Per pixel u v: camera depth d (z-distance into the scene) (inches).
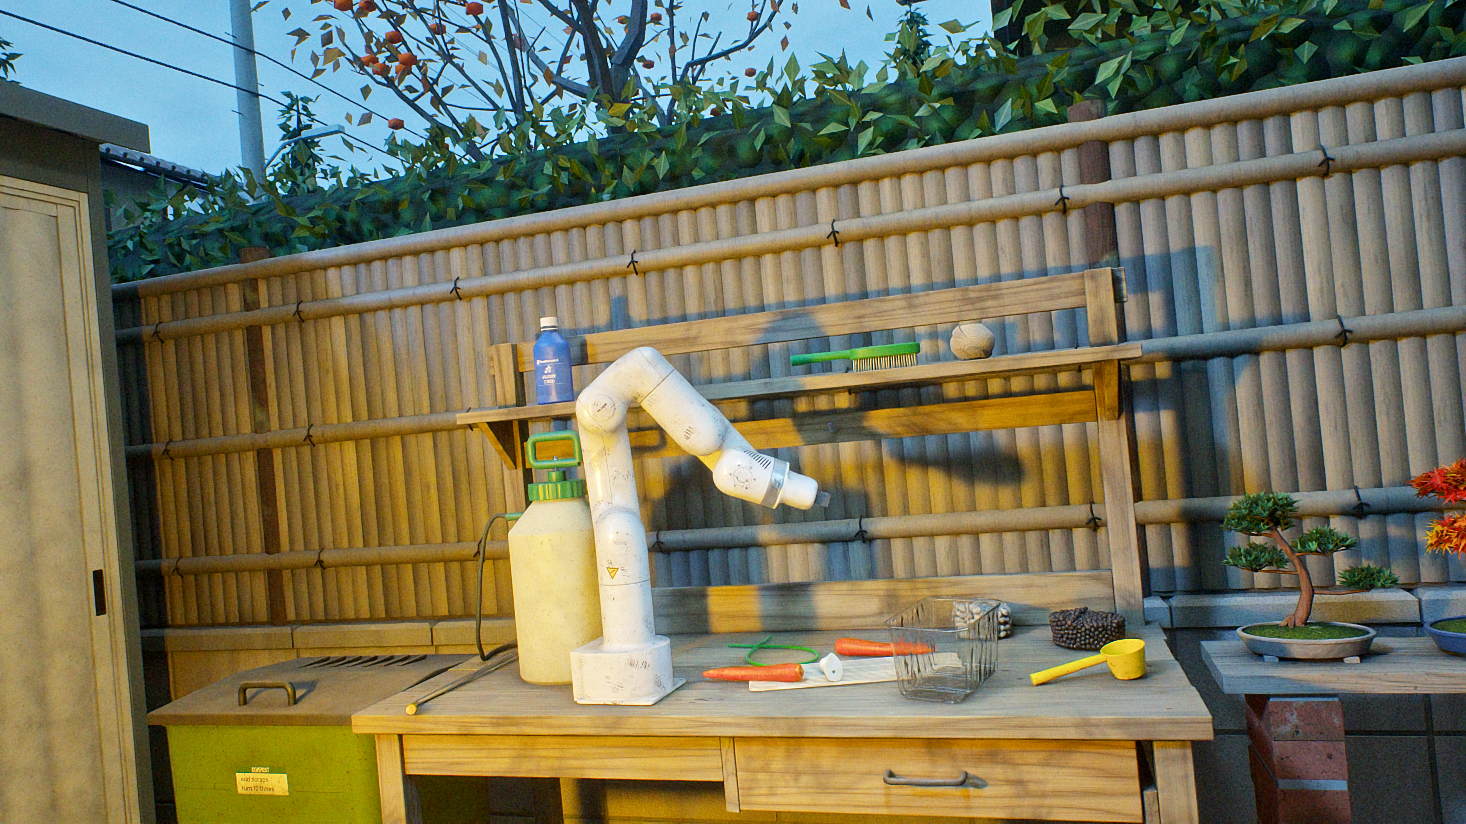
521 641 65.33
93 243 90.91
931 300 70.10
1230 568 72.58
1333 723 56.63
